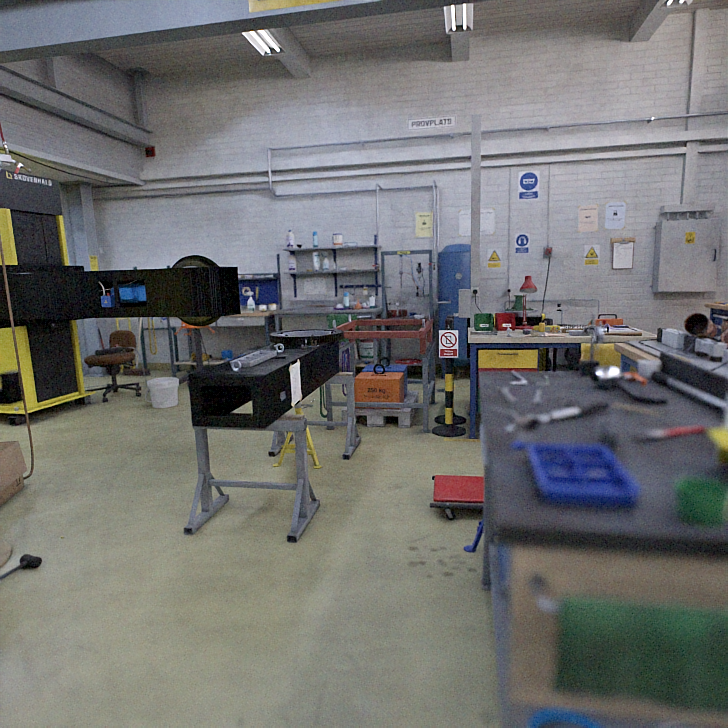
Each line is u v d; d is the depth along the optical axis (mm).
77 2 2779
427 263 6635
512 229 6367
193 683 1686
